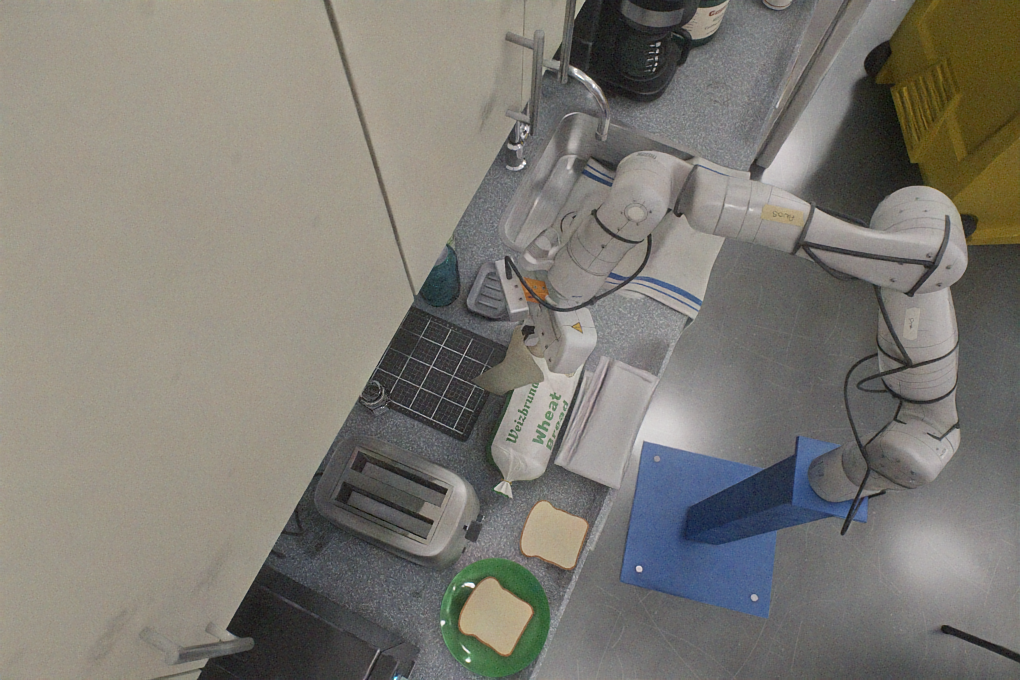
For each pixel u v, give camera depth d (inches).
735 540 78.14
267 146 17.01
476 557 51.21
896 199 30.96
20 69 10.38
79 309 13.49
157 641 21.32
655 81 64.62
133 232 13.98
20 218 11.44
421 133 25.64
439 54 24.20
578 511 52.30
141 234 14.22
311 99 17.95
